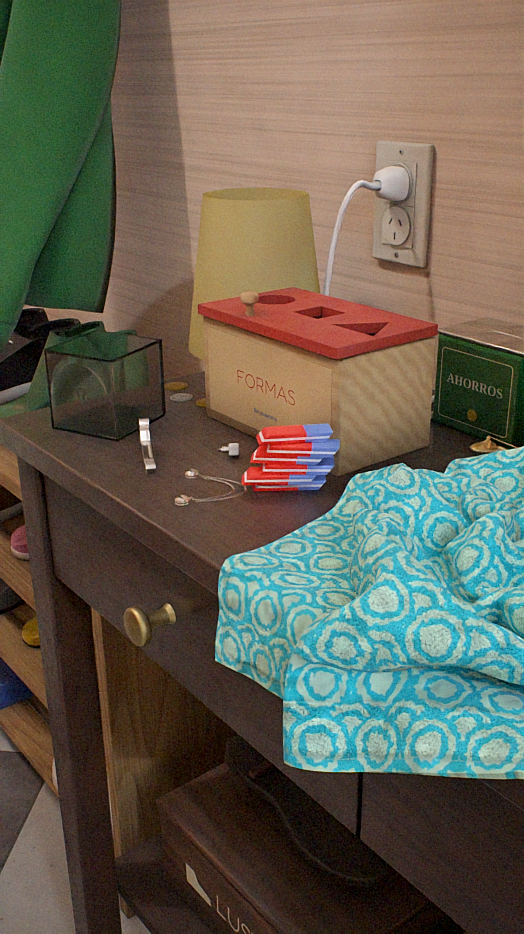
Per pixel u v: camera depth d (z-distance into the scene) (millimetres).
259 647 595
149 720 1228
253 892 963
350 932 917
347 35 961
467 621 473
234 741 1083
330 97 1003
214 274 932
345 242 1041
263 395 819
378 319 801
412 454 809
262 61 1075
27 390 1519
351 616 491
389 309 1013
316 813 997
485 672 475
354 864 942
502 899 509
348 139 997
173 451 820
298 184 1079
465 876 530
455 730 471
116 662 1161
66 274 1216
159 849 1182
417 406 800
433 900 560
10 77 1119
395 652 481
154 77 1254
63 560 899
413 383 787
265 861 1000
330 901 951
